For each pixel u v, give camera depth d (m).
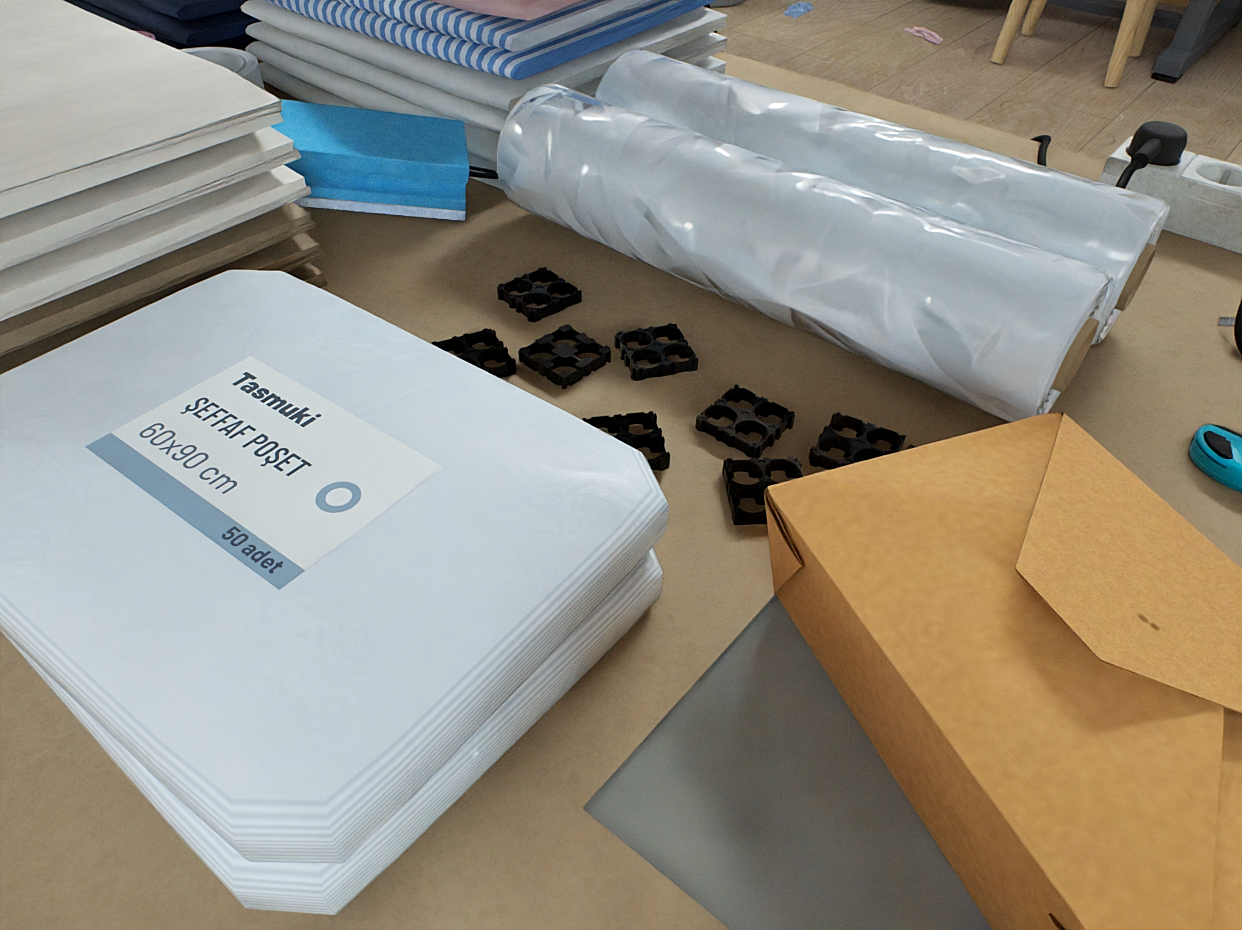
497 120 0.688
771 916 0.316
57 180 0.454
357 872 0.303
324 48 0.786
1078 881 0.262
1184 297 0.628
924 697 0.309
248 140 0.538
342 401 0.413
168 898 0.316
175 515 0.358
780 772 0.357
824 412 0.524
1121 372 0.561
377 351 0.443
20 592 0.328
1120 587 0.327
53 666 0.313
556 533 0.356
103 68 0.546
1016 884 0.285
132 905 0.314
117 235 0.498
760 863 0.330
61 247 0.468
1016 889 0.287
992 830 0.289
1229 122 1.547
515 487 0.375
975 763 0.291
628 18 0.749
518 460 0.387
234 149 0.529
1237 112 1.581
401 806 0.300
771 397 0.533
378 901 0.317
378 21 0.723
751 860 0.331
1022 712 0.298
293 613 0.324
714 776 0.355
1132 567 0.337
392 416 0.406
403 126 0.671
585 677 0.387
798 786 0.353
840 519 0.366
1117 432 0.517
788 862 0.330
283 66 0.829
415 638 0.317
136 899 0.315
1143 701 0.295
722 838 0.337
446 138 0.673
